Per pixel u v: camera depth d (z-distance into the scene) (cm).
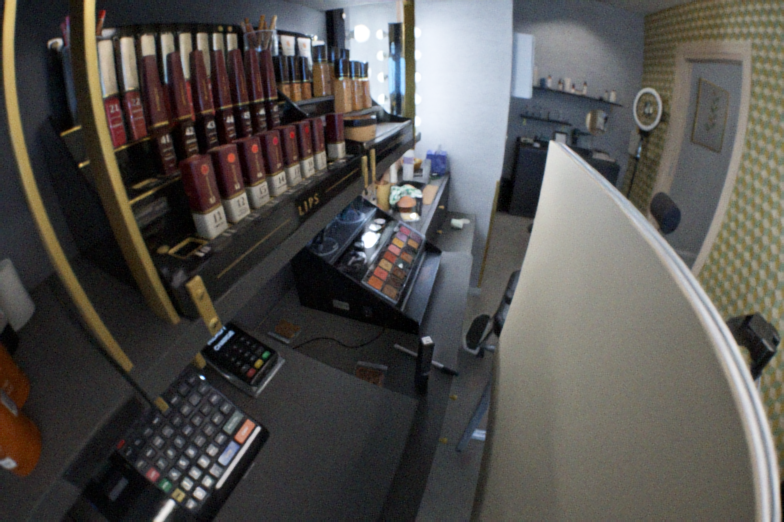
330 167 35.5
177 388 30.0
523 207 306.4
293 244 27.2
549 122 281.2
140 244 13.7
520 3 222.6
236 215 23.3
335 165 36.2
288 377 43.9
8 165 14.0
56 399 9.7
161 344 15.1
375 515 28.2
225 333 43.5
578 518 12.4
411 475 37.2
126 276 19.0
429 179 143.2
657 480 7.4
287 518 26.2
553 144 44.8
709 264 119.7
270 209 25.0
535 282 48.4
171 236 21.0
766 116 48.6
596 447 15.2
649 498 7.1
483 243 182.9
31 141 16.3
